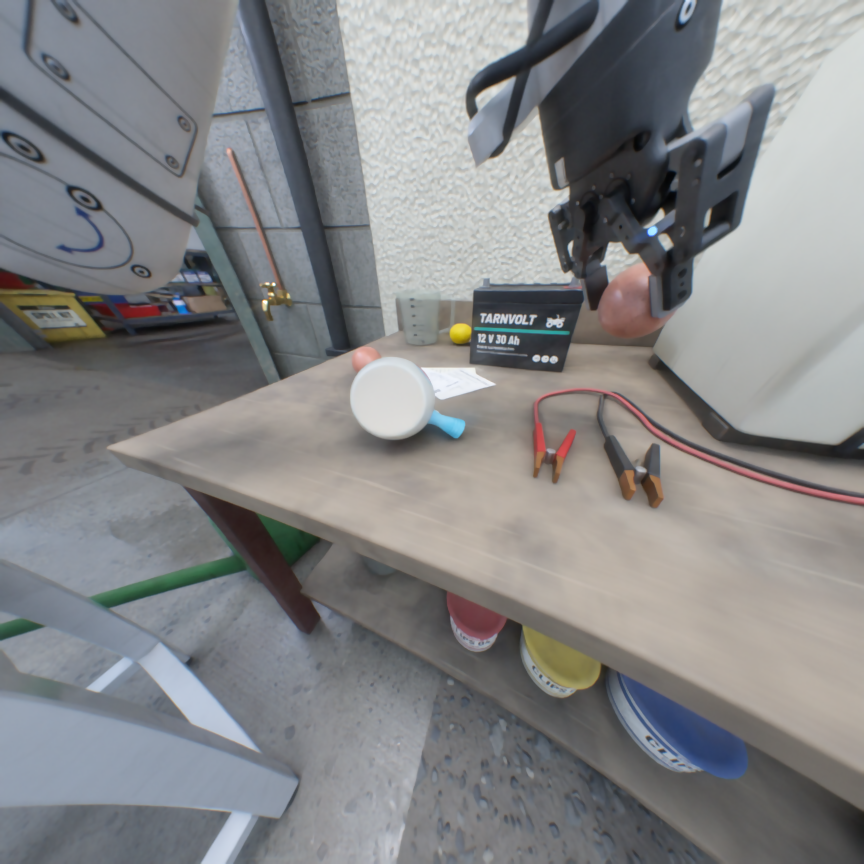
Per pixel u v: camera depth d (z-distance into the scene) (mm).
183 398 1844
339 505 240
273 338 1206
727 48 488
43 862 497
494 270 735
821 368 247
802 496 249
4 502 1097
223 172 889
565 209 245
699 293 431
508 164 622
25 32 123
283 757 530
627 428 342
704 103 512
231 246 1025
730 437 311
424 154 669
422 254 783
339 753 528
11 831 523
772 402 270
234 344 3057
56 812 526
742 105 142
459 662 490
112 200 151
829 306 247
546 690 452
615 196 188
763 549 205
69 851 499
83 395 1880
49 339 2907
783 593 182
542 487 255
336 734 545
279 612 715
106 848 494
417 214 736
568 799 492
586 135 168
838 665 156
